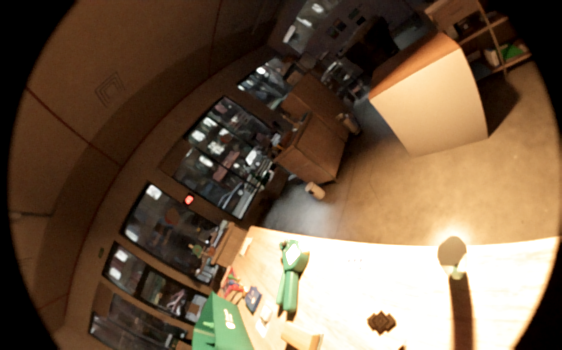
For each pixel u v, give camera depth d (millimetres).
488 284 71
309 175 2343
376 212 1338
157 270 2783
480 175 579
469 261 110
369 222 1349
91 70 831
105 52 865
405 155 1331
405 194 1143
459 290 103
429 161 1041
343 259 321
